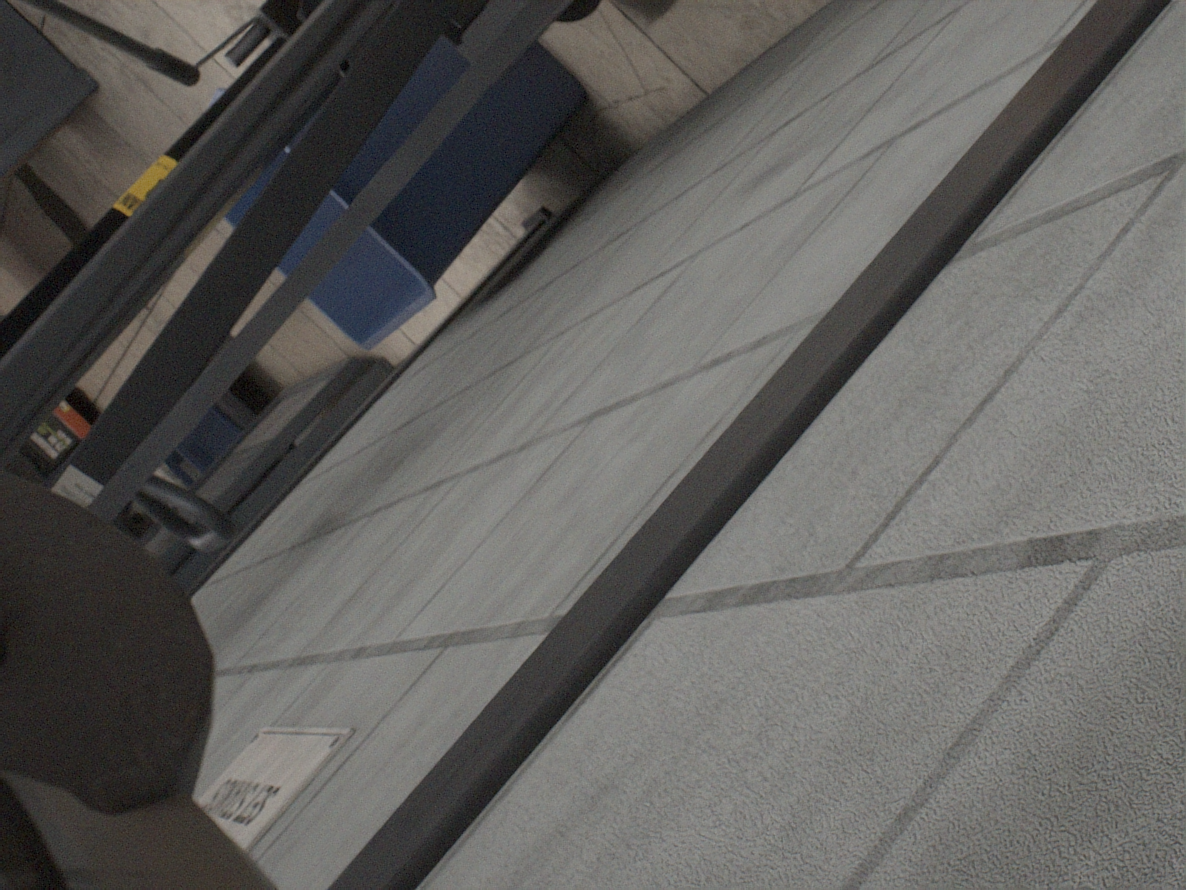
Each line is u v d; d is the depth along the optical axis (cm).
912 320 116.9
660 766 90.2
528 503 174.3
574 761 101.7
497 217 476.7
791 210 184.7
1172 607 62.6
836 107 215.1
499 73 304.1
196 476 772.6
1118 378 82.2
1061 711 63.1
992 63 161.2
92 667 7.3
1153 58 119.8
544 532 157.6
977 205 122.4
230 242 309.4
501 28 340.5
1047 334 94.4
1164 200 96.1
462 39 353.8
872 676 78.2
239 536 431.1
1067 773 59.6
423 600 178.7
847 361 118.5
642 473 144.9
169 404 302.7
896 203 147.9
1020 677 67.4
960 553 81.0
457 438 257.2
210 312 306.7
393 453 311.6
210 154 288.2
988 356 99.2
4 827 6.4
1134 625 63.7
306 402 644.8
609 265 273.8
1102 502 73.5
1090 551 70.9
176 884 6.5
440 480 237.1
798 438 116.8
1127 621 64.3
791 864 70.4
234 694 234.7
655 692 99.8
